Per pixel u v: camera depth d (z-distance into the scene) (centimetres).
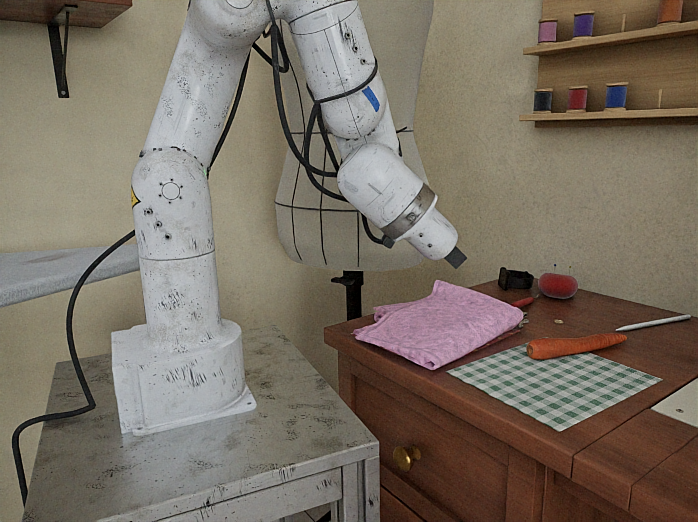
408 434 75.7
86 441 53.7
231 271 140.7
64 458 51.0
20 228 110.7
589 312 89.1
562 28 97.8
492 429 58.9
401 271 148.5
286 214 106.7
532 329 82.3
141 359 54.5
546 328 82.6
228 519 47.7
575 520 64.6
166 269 54.6
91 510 43.9
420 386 67.8
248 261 143.1
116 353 56.1
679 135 86.5
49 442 53.7
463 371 68.6
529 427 55.9
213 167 132.5
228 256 139.4
